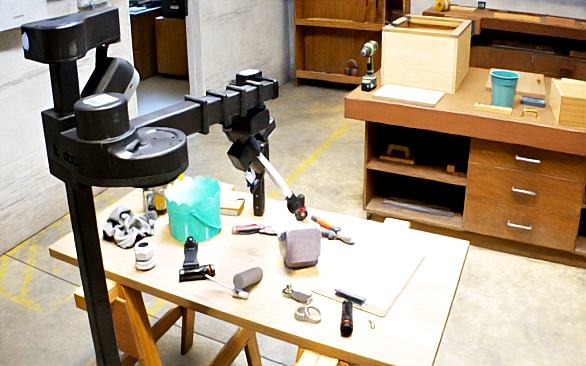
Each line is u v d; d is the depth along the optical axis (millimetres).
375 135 3329
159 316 2596
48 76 3244
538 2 5056
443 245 1671
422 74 3163
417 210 3271
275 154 4424
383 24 5575
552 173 2744
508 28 4606
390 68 3238
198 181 1827
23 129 3117
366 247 1661
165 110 976
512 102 2848
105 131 776
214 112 1039
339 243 1695
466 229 3055
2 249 3066
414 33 3109
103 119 770
